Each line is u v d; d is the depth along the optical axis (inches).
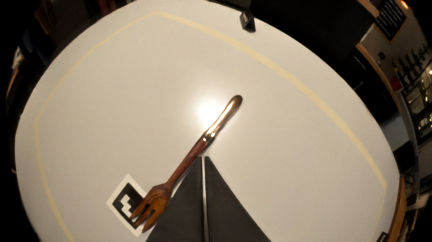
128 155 6.53
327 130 9.33
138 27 12.03
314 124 9.33
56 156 4.72
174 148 7.20
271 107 9.29
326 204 6.70
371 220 5.61
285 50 13.08
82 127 6.43
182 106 8.34
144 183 6.10
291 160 7.84
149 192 5.39
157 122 7.66
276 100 9.64
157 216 5.02
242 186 6.85
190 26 12.61
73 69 8.34
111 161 6.14
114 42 10.55
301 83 11.04
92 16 23.01
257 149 7.86
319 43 14.60
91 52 9.65
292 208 6.52
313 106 10.11
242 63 10.78
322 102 10.57
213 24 13.31
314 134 8.94
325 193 7.06
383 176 8.26
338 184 7.43
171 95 8.56
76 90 7.45
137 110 7.76
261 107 9.15
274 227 5.94
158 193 5.41
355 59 29.30
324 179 7.52
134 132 7.16
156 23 12.56
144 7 15.32
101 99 7.61
